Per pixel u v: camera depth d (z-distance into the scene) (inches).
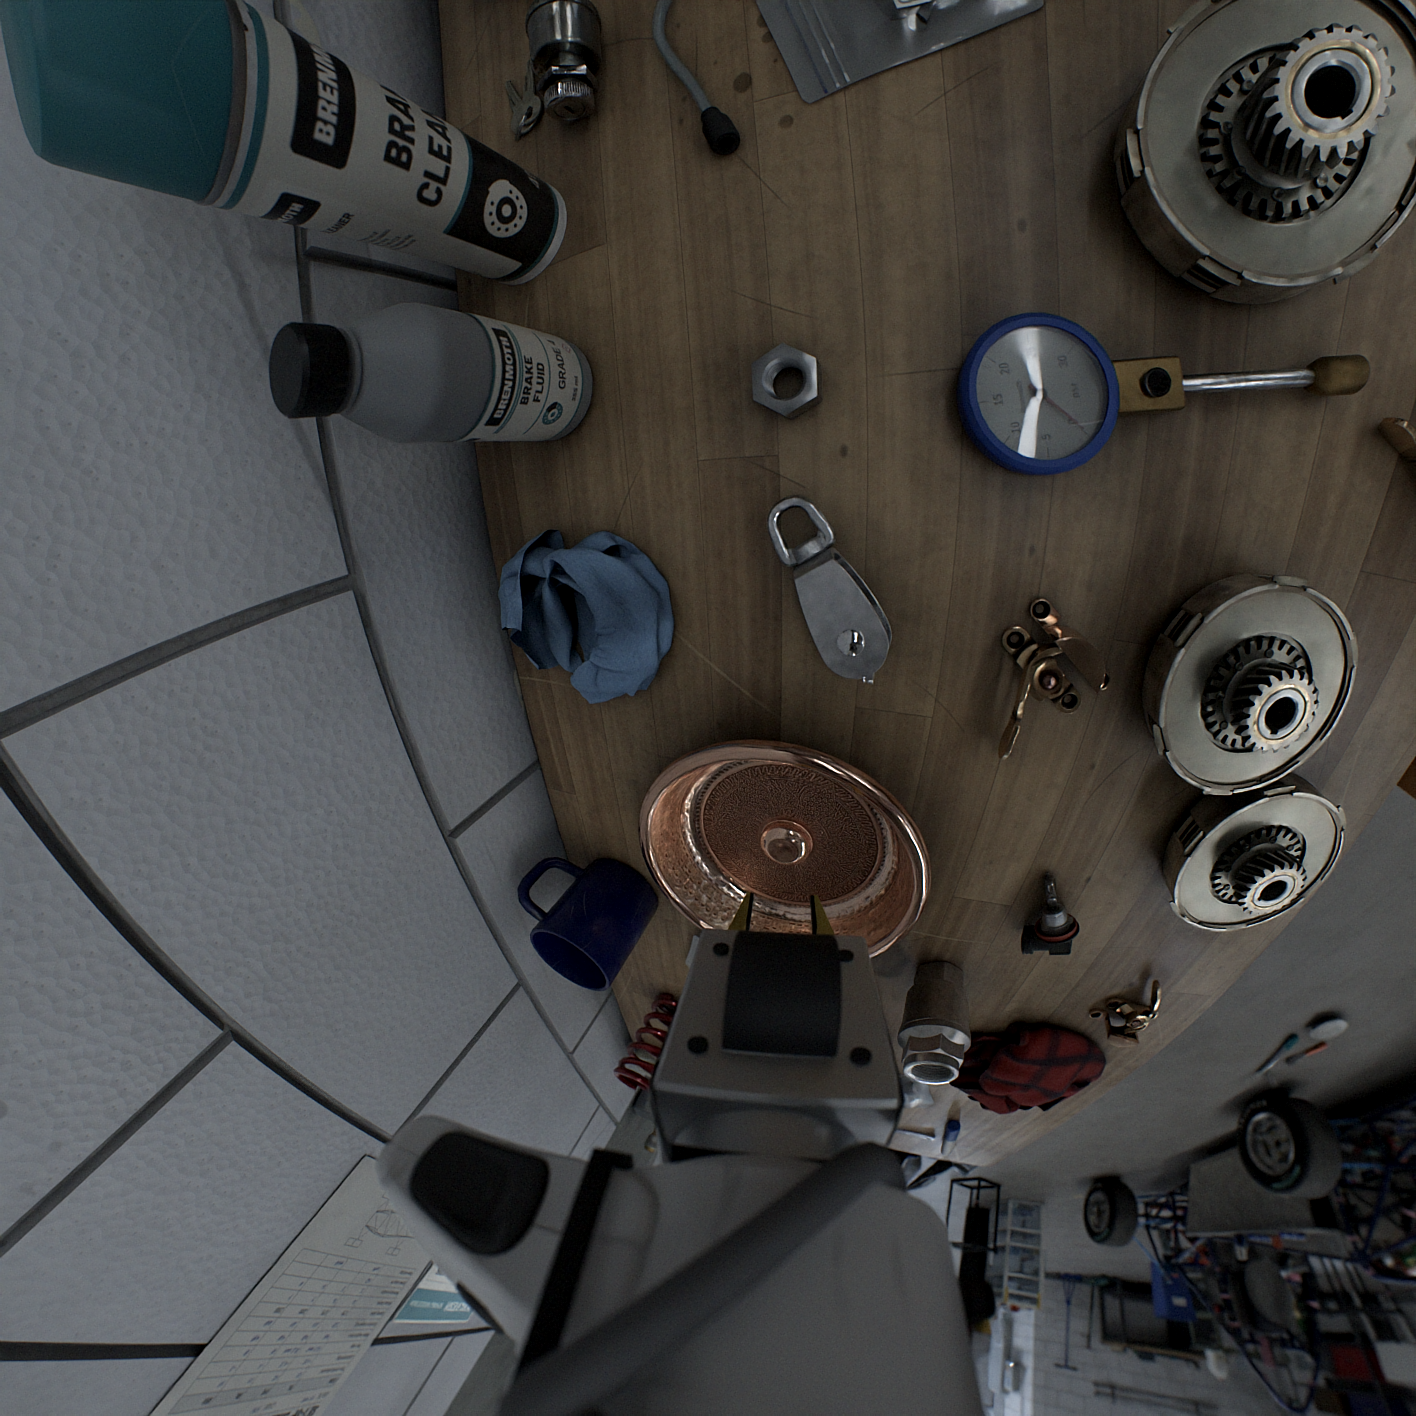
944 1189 106.37
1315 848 5.26
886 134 4.35
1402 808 21.21
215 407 5.34
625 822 15.11
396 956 11.18
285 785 8.20
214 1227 5.06
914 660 9.02
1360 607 4.11
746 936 5.28
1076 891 9.53
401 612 10.54
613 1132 26.77
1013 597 7.59
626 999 22.44
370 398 5.16
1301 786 5.23
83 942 4.21
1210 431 4.57
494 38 4.72
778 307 6.77
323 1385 5.86
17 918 3.32
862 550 8.46
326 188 3.50
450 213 5.15
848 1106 3.52
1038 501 6.62
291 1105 7.63
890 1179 2.47
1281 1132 35.17
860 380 6.94
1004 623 7.88
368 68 4.44
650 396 8.55
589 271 7.51
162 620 5.47
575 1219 2.16
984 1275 86.02
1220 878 6.60
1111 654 7.11
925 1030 10.46
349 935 9.78
